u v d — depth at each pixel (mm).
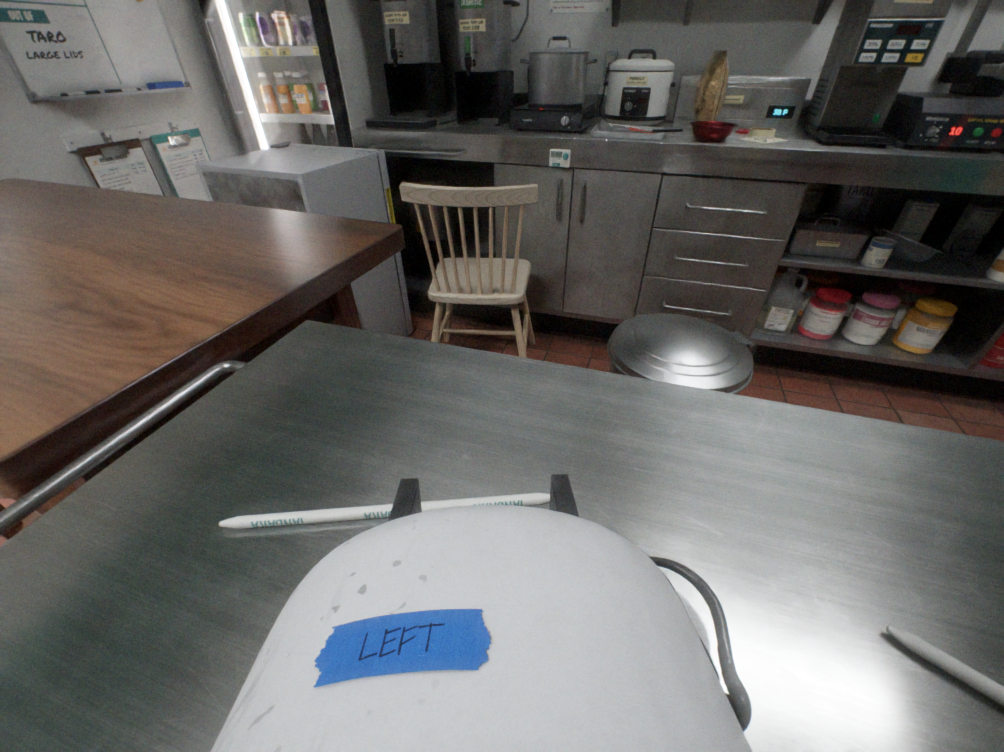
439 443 349
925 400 1749
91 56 1499
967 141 1352
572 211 1758
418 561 63
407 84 2047
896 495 305
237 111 1957
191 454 340
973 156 1325
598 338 2137
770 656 224
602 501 303
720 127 1462
